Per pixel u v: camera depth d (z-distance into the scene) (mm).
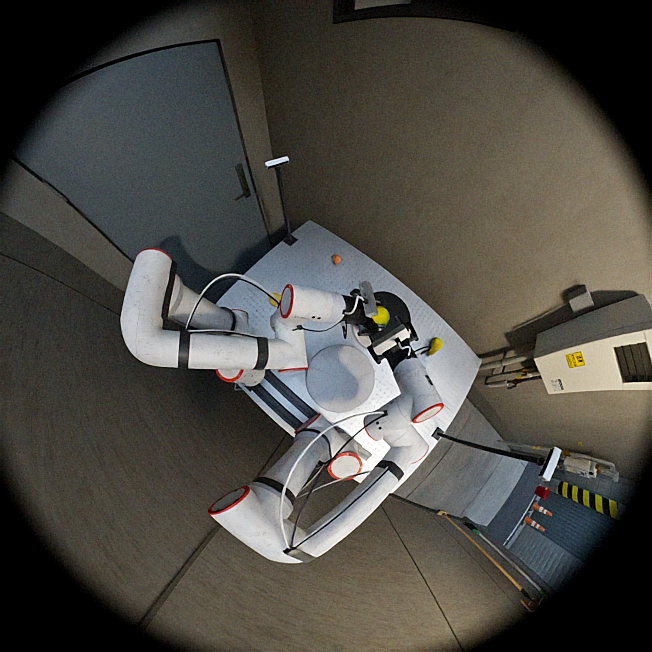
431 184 516
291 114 502
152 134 215
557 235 180
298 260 1019
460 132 223
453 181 429
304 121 531
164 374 635
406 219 770
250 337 444
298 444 478
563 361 263
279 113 511
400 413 375
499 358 856
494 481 1122
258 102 420
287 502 258
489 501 997
